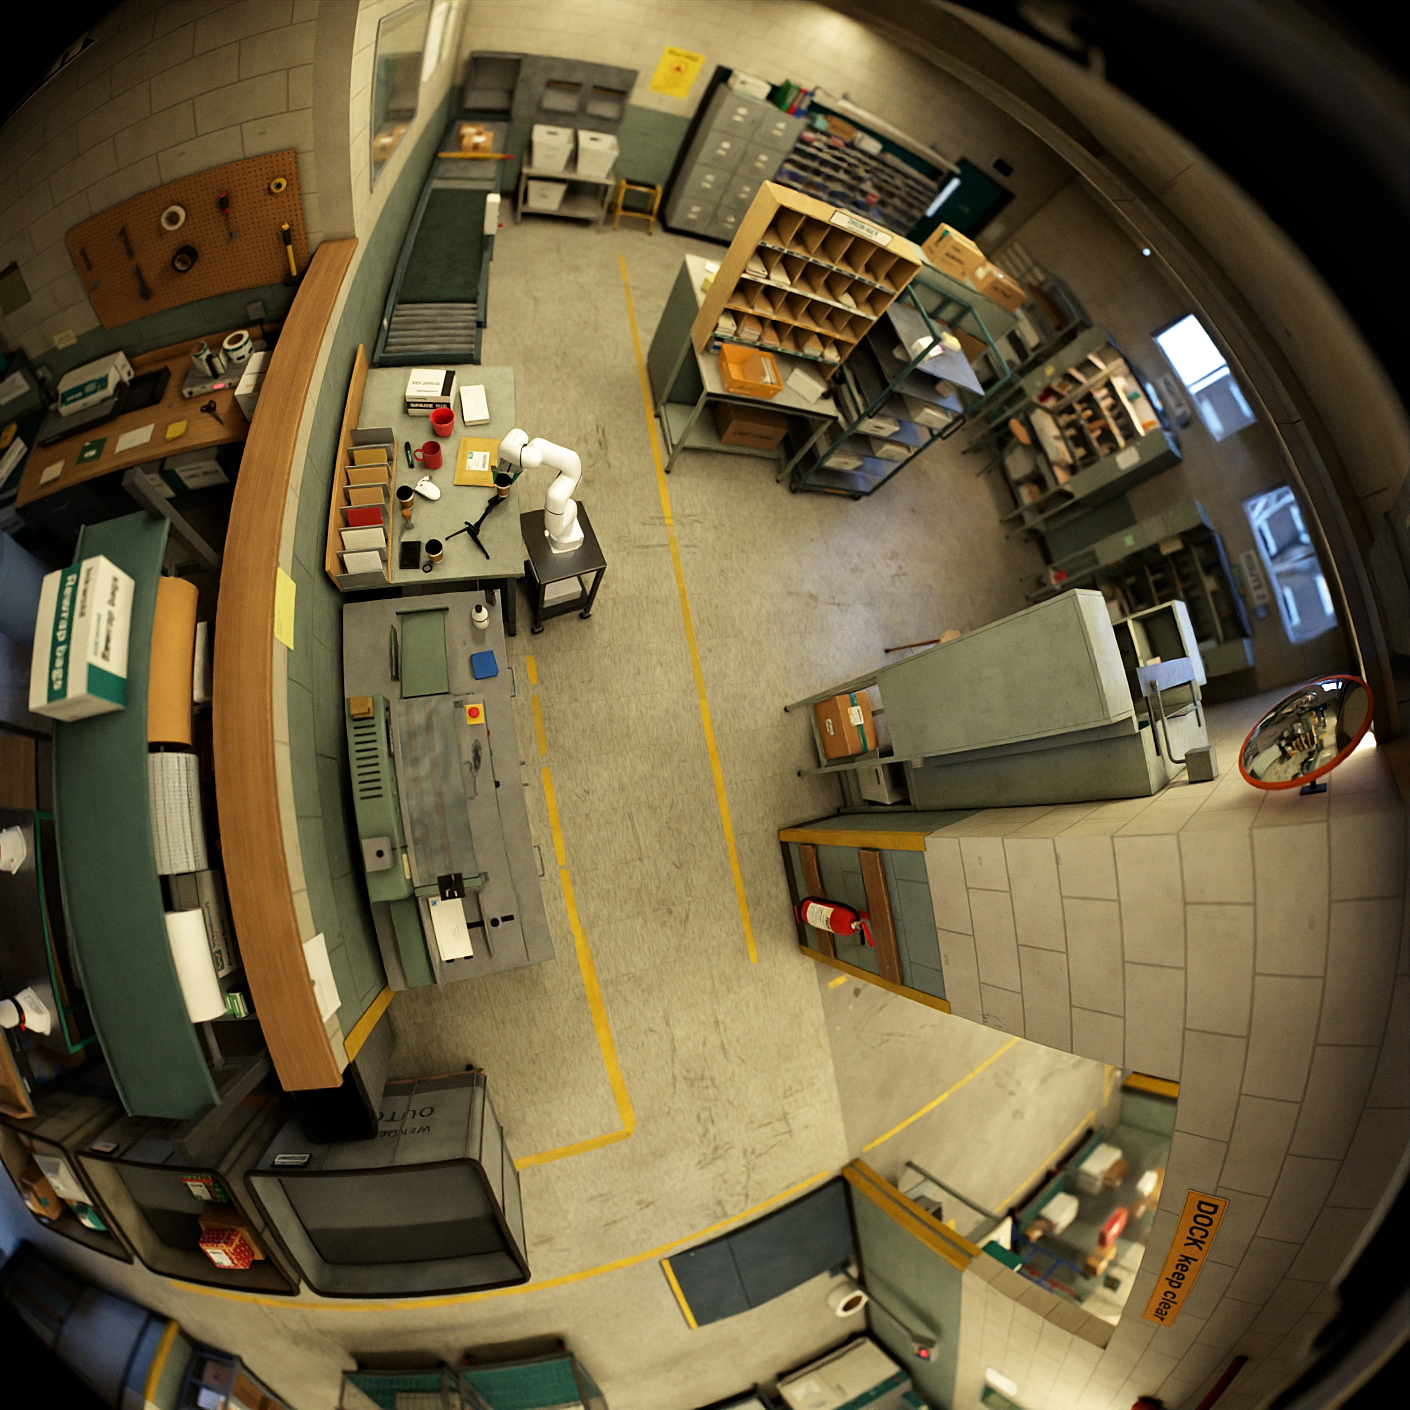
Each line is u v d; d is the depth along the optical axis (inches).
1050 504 188.94
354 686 61.23
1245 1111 25.52
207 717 46.42
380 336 67.51
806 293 83.13
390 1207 45.04
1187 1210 26.79
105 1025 16.94
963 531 173.24
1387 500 46.09
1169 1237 27.23
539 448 60.11
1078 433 165.00
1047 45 6.30
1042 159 113.80
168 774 30.64
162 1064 19.01
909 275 79.85
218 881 41.88
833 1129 104.65
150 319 37.02
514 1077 81.05
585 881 96.15
